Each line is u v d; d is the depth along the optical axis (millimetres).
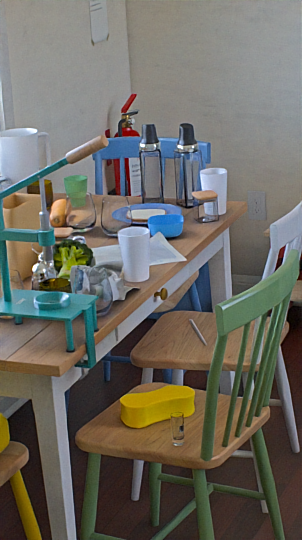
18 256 3455
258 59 5071
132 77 5290
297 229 3555
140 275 3418
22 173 4123
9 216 3415
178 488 3930
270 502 3476
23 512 3271
